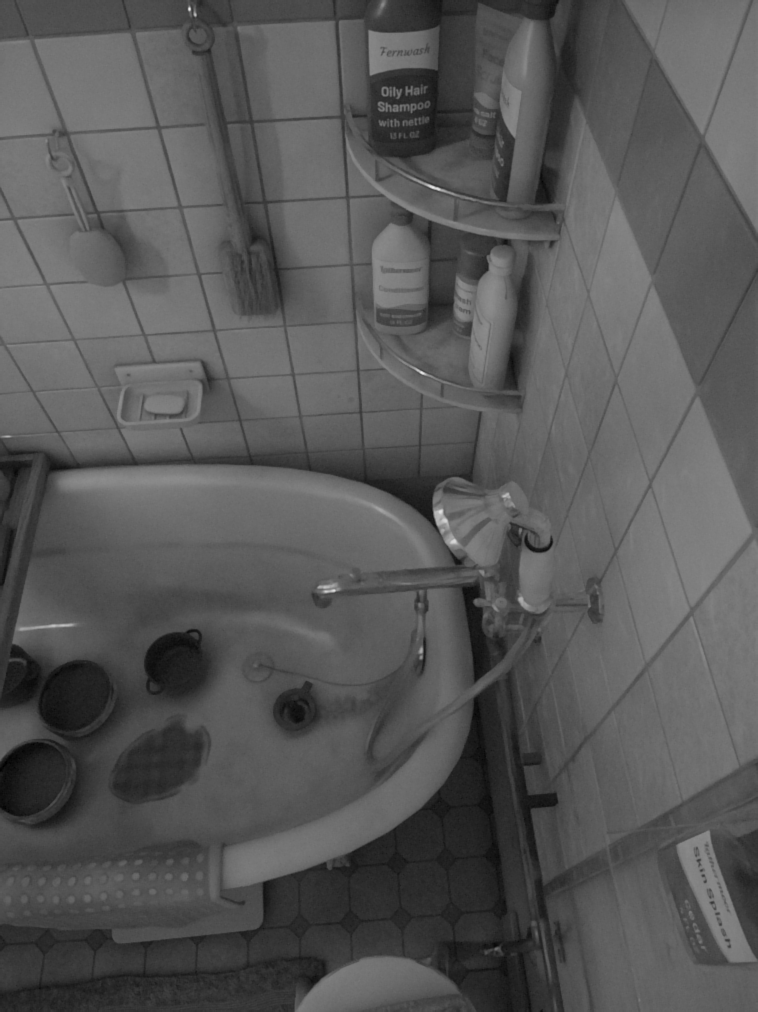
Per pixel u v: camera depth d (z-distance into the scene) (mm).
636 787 633
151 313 1076
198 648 1541
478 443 1378
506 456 1118
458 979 1384
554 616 886
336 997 1007
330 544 1411
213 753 1457
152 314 1078
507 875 1417
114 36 755
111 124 835
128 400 1176
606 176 607
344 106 835
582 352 708
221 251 960
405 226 923
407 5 699
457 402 996
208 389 1209
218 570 1538
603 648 701
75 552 1471
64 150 856
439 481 1519
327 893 1468
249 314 1033
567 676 841
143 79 796
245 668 1546
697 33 432
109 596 1589
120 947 1417
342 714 1490
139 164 879
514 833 1311
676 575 523
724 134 411
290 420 1306
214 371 1188
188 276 1026
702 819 503
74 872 966
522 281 940
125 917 1049
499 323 887
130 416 1163
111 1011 1352
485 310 888
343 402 1276
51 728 1428
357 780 1389
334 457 1407
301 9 748
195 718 1496
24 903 952
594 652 733
